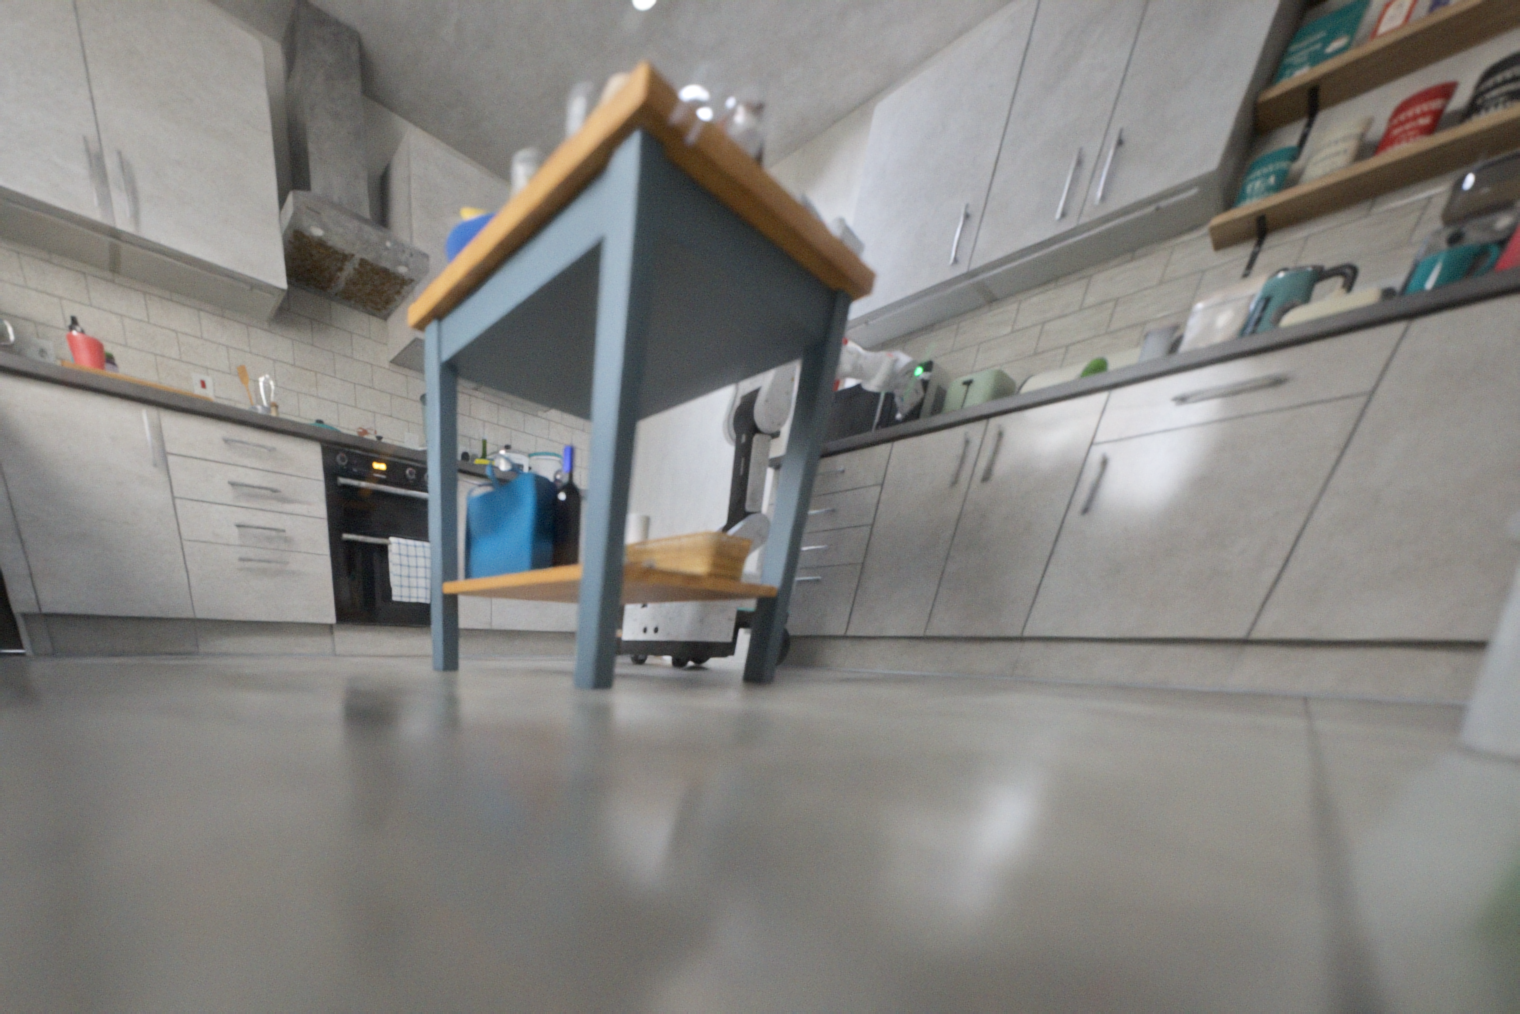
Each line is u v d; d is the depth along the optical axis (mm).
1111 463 1671
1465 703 1332
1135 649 1745
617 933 196
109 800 337
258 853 259
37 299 2053
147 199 1923
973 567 1978
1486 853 303
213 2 2068
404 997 158
